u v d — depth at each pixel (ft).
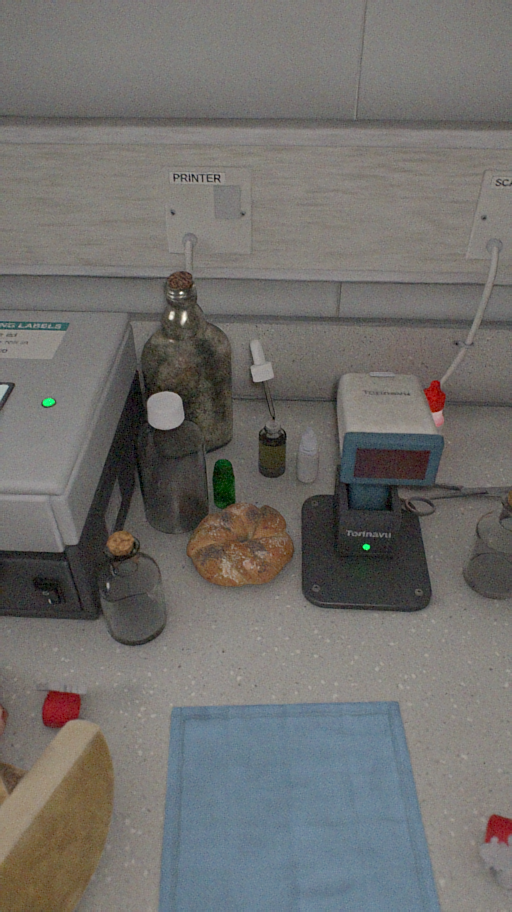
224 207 1.934
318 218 1.966
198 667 1.665
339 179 1.887
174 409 1.752
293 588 1.849
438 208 1.926
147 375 2.003
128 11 1.743
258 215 1.970
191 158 1.871
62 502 1.453
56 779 1.241
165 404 1.764
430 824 1.385
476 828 1.378
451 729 1.540
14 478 1.438
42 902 1.183
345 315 2.310
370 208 1.938
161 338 1.963
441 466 2.226
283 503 2.099
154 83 1.855
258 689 1.619
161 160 1.880
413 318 2.303
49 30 1.782
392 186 1.892
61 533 1.523
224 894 1.286
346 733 1.531
